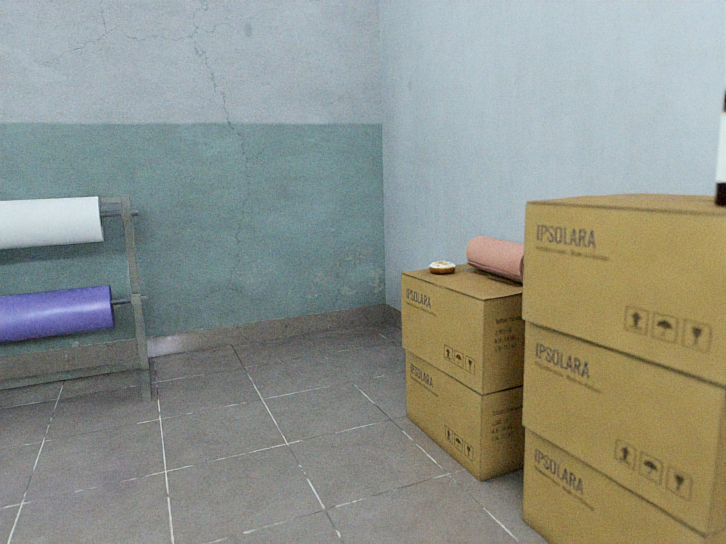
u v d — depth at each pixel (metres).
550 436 1.306
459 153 2.465
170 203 2.795
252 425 2.074
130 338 2.828
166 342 2.903
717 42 1.337
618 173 1.661
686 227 0.928
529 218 1.266
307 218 3.107
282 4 2.850
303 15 2.904
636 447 1.079
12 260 2.552
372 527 1.462
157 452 1.891
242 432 2.021
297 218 3.083
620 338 1.076
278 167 2.990
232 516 1.526
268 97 2.903
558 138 1.881
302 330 3.209
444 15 2.460
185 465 1.801
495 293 1.603
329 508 1.552
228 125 2.845
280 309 3.134
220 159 2.858
